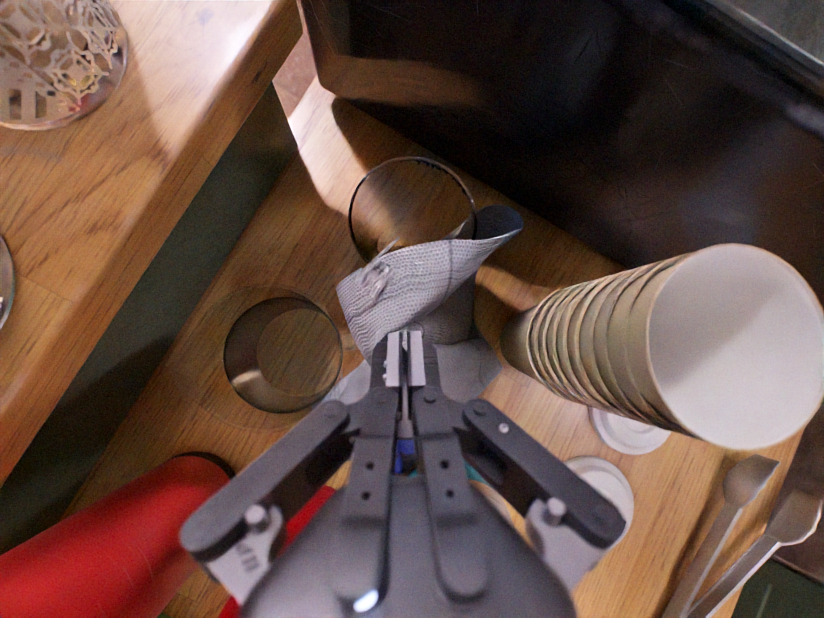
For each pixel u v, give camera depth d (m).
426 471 0.107
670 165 0.209
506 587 0.089
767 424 0.147
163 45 0.176
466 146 0.290
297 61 1.261
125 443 0.297
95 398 0.250
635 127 0.199
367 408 0.131
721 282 0.169
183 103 0.175
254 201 0.310
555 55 0.184
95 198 0.167
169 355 0.306
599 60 0.175
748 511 0.351
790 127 0.160
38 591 0.140
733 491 0.336
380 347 0.165
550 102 0.212
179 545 0.209
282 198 0.326
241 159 0.262
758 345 0.167
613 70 0.176
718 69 0.154
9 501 0.224
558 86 0.199
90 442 0.271
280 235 0.323
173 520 0.214
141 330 0.258
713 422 0.160
